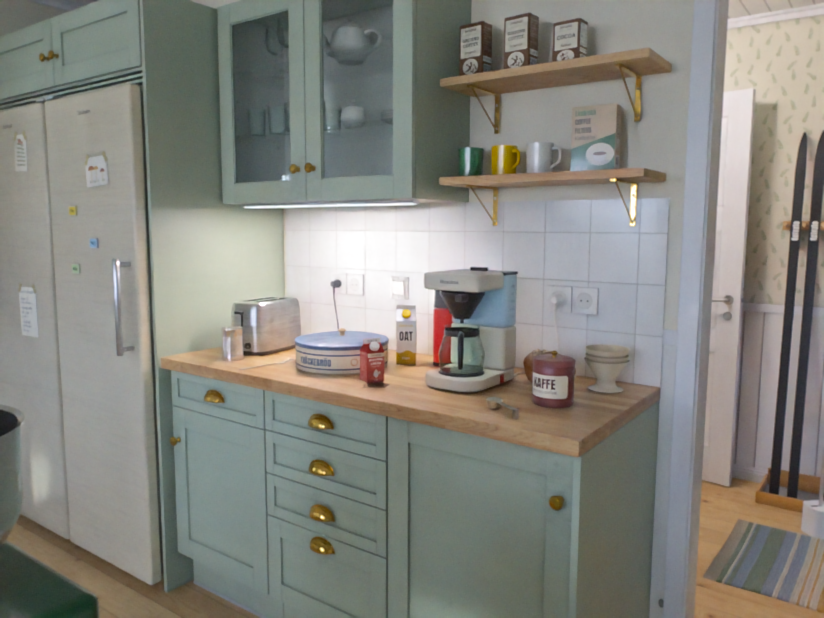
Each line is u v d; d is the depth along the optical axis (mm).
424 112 2032
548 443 1498
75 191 2505
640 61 1731
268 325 2398
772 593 2489
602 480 1602
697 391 1897
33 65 2715
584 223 2036
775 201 3429
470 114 2246
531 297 2164
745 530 3009
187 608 2382
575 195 2055
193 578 2575
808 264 3256
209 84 2473
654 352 1948
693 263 1860
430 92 2050
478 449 1658
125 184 2306
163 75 2318
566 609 1555
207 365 2225
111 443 2521
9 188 2818
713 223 1905
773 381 3512
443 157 2133
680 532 1950
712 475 3563
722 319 3461
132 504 2473
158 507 2454
